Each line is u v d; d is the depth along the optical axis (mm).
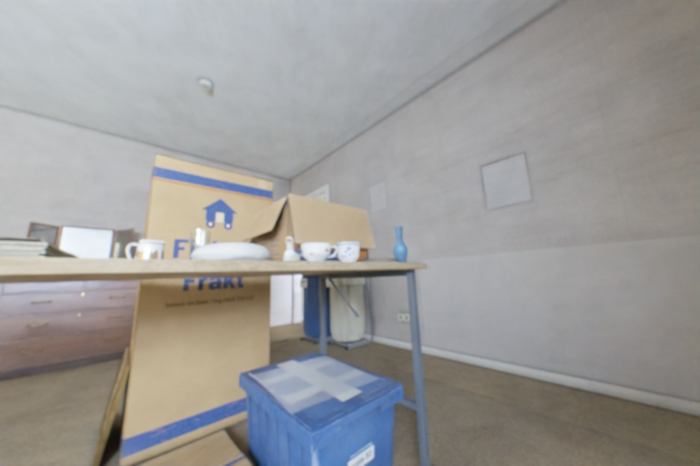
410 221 2477
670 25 1328
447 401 1374
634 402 1288
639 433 1049
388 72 2236
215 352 1229
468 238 2030
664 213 1285
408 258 2455
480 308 1913
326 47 1969
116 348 2401
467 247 2030
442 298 2151
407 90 2464
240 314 1334
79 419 1342
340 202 3370
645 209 1335
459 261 2069
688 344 1195
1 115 2438
